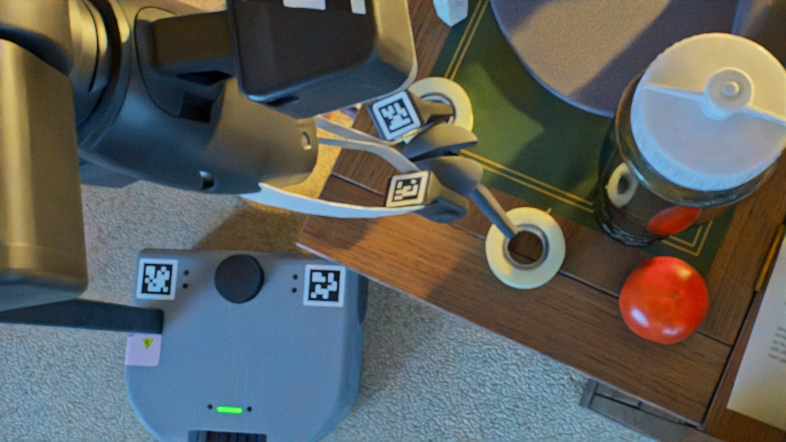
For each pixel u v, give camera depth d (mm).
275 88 228
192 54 236
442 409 1338
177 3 268
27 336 1435
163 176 259
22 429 1409
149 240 1438
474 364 1343
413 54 238
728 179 364
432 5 638
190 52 236
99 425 1396
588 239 596
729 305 577
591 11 616
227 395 1218
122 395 1400
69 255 184
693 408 569
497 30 628
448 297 601
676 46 373
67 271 181
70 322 984
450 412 1335
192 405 1221
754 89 364
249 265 1230
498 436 1321
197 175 265
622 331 583
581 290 591
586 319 587
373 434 1343
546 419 1317
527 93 618
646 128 369
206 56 236
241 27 236
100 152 242
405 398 1347
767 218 584
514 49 619
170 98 244
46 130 183
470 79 625
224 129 265
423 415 1339
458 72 626
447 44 631
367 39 219
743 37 589
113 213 1454
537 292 594
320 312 1222
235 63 235
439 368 1349
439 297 601
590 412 1219
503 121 616
